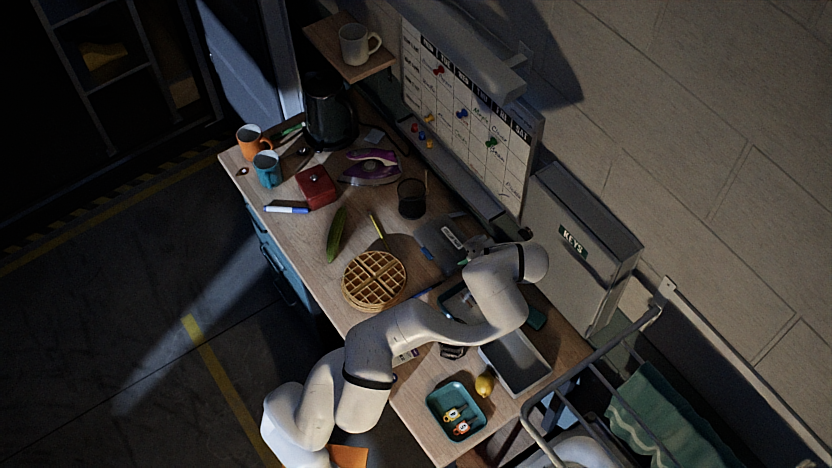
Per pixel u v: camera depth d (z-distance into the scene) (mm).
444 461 1675
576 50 1267
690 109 1095
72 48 3181
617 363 1769
